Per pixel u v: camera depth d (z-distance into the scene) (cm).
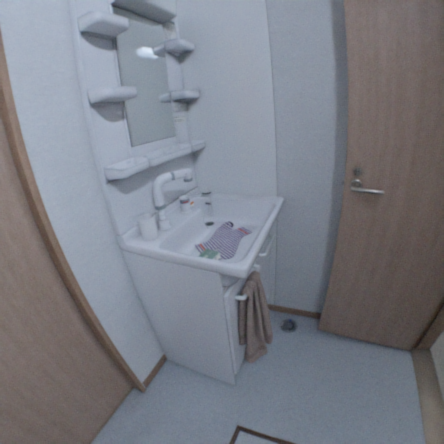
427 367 87.6
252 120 101.5
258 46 84.3
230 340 83.6
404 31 51.6
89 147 68.2
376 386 88.1
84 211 69.9
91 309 73.1
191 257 71.4
